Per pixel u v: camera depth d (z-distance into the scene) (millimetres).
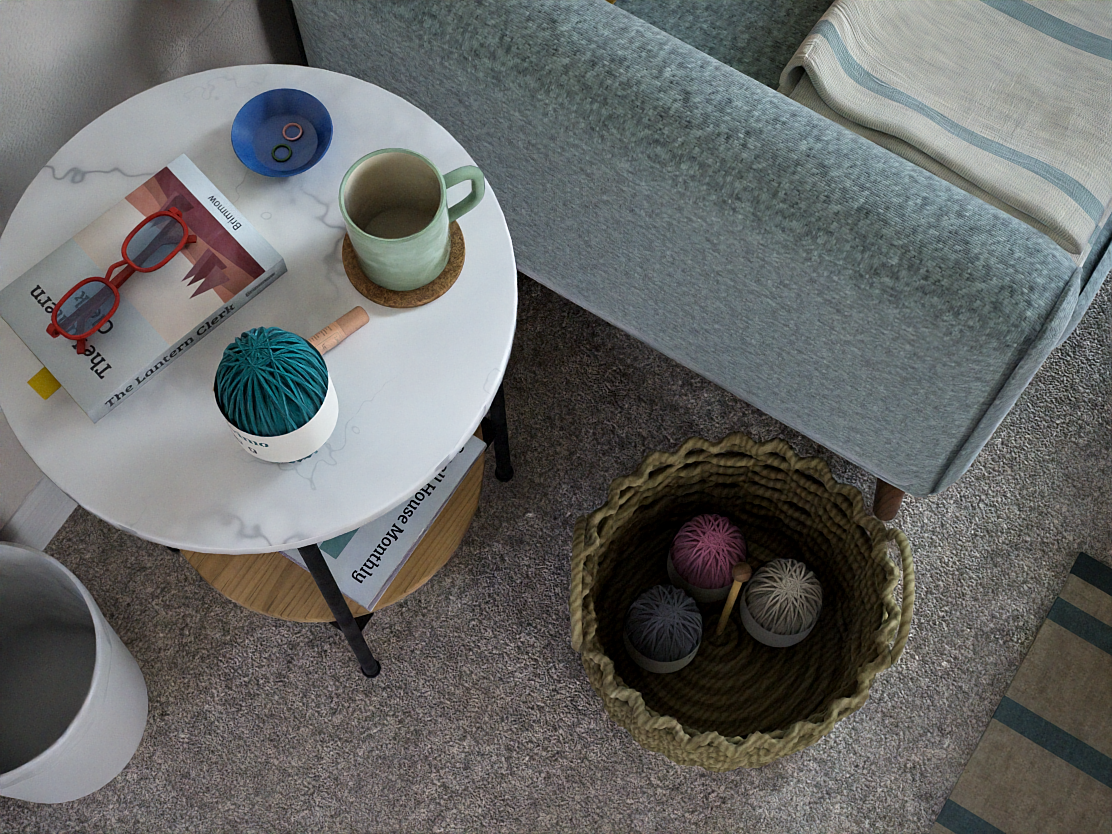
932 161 1467
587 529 1641
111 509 1263
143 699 1761
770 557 1833
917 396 1473
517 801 1753
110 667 1577
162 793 1759
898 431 1558
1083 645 1803
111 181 1364
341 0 1469
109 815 1751
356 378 1300
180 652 1813
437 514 1684
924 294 1331
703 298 1548
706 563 1683
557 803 1752
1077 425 1898
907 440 1564
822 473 1660
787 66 1483
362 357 1306
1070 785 1750
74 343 1286
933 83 1517
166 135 1378
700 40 1576
